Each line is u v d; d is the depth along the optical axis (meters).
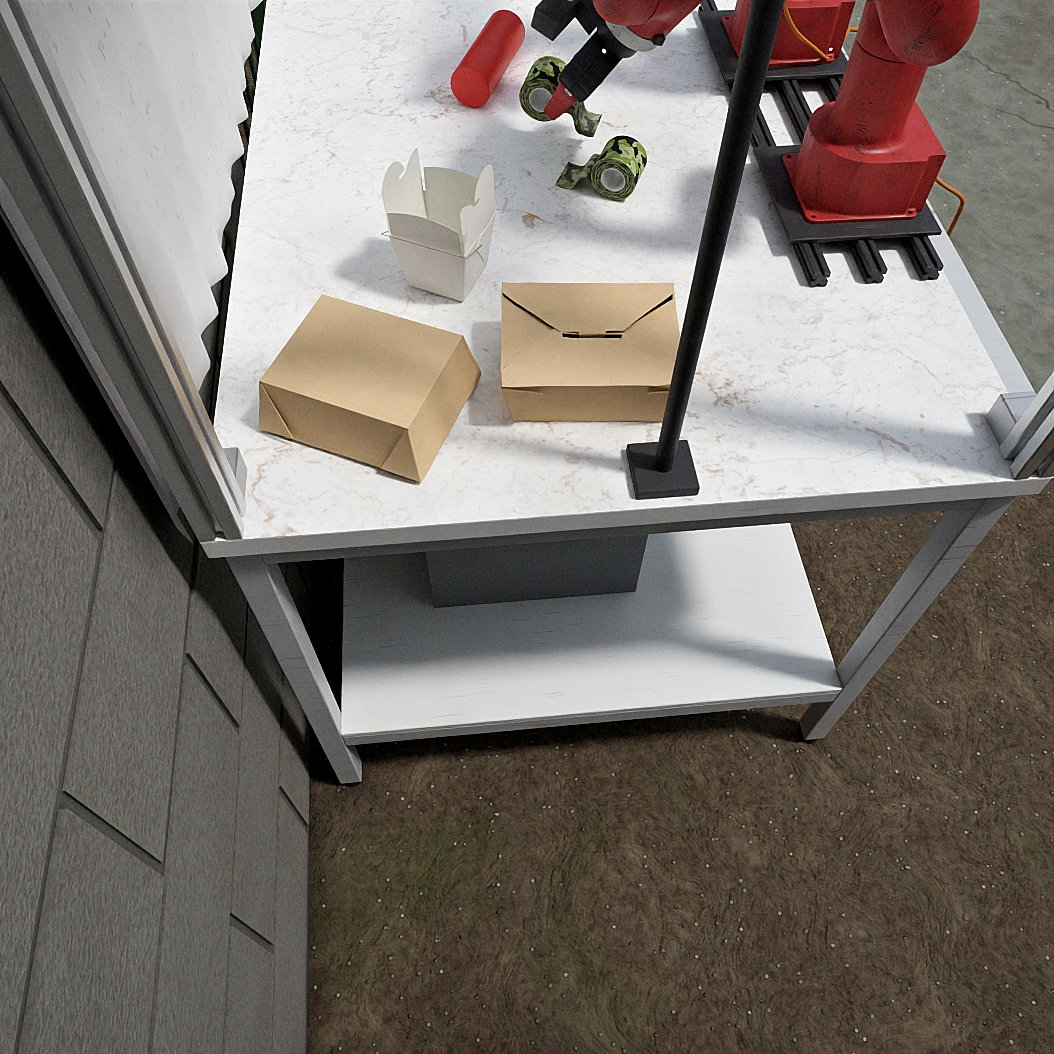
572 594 1.368
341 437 0.842
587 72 0.970
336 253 1.032
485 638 1.334
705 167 1.131
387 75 1.242
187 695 0.854
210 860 0.875
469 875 1.363
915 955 1.307
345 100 1.207
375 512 0.830
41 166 0.504
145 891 0.700
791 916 1.335
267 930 1.070
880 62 0.909
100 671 0.663
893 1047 1.242
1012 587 1.657
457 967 1.292
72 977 0.567
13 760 0.527
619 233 1.058
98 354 0.612
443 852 1.382
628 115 1.194
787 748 1.480
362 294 0.994
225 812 0.942
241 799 1.012
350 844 1.387
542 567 1.292
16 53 0.444
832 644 1.588
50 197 0.520
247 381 0.920
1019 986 1.286
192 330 0.882
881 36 0.896
